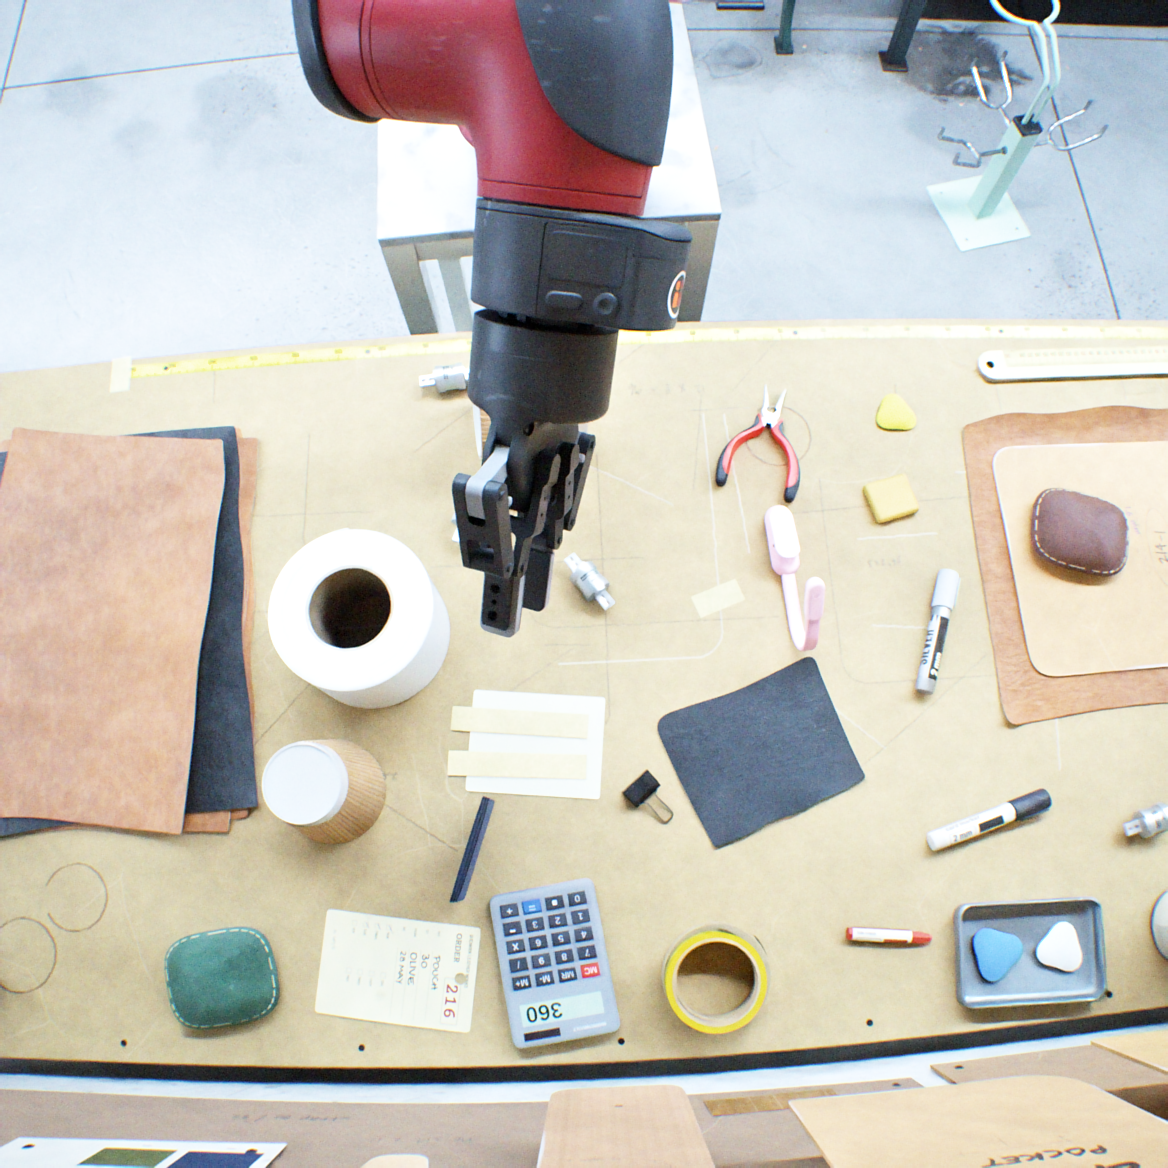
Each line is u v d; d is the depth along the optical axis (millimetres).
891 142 2163
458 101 417
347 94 443
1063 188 2125
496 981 850
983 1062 769
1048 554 927
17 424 1017
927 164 2144
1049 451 979
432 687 927
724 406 1004
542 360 441
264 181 2161
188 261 2102
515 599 508
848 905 862
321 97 451
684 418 1001
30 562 960
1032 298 2038
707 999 842
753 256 2073
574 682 926
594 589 921
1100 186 2127
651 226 408
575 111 386
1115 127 2180
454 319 1798
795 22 2278
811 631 871
